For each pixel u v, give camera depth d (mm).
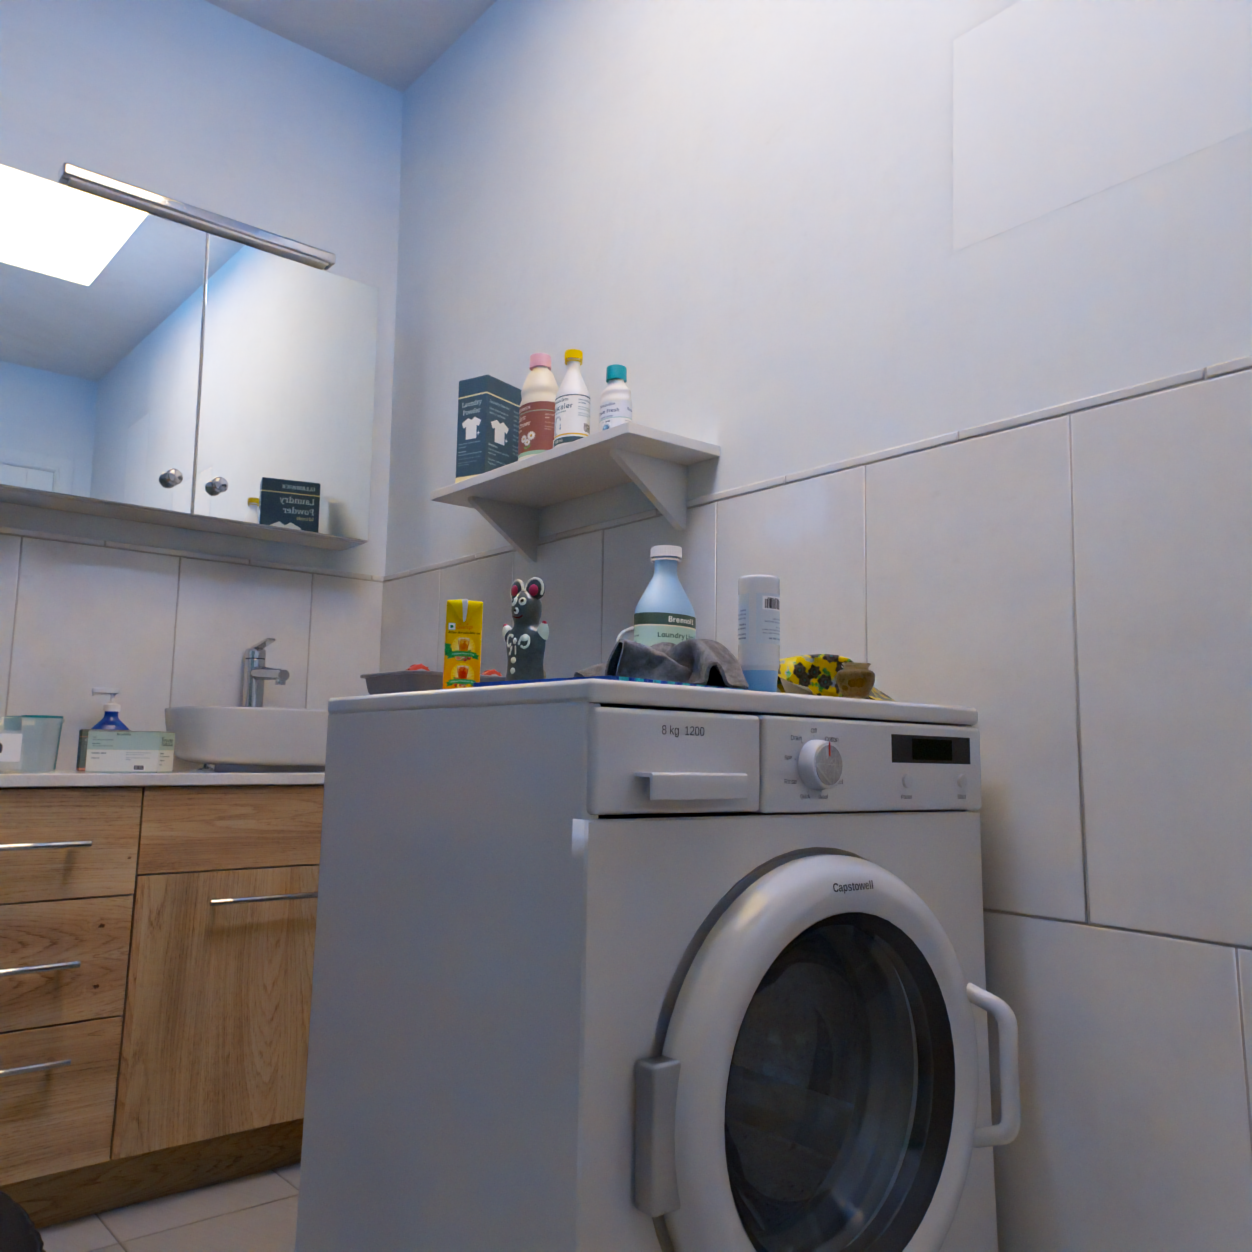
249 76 2622
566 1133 933
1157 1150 1187
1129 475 1270
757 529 1721
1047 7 1424
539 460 1870
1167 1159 1178
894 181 1584
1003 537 1386
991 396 1425
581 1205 914
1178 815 1195
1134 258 1299
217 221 2358
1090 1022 1250
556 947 968
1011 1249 1302
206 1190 2001
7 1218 1372
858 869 1111
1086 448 1313
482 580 2354
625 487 2002
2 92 2285
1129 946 1224
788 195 1747
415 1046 1139
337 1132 1254
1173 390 1242
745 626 1254
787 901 1038
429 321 2662
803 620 1629
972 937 1291
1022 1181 1297
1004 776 1354
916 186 1553
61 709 2241
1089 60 1371
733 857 1059
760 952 1004
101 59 2413
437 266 2654
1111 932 1240
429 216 2709
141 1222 1872
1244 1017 1133
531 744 1027
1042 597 1338
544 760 1008
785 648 1652
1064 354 1353
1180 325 1250
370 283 2774
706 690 1053
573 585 2091
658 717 1008
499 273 2423
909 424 1521
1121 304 1305
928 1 1571
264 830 2065
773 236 1764
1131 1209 1203
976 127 1485
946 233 1506
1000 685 1370
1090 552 1297
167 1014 1934
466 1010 1071
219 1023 1988
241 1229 1842
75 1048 1842
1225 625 1176
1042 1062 1289
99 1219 1890
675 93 1996
